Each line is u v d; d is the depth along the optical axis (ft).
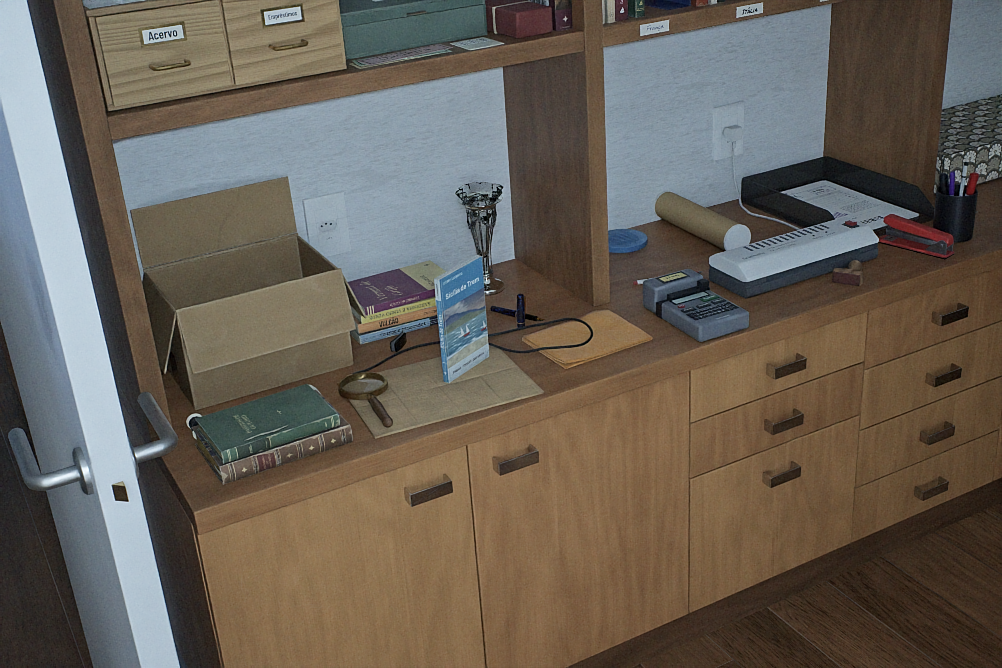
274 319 6.612
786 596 8.580
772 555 8.054
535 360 6.936
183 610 7.076
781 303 7.427
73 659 8.478
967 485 8.865
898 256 7.976
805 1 7.524
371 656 6.661
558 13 6.818
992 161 9.084
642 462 7.152
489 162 8.009
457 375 6.765
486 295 7.816
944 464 8.634
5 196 4.157
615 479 7.093
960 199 7.993
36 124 3.484
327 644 6.481
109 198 5.842
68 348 3.764
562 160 7.417
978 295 8.138
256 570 6.090
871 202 8.840
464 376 6.778
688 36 8.433
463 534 6.673
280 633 6.303
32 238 3.667
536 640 7.249
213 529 5.807
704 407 7.242
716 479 7.520
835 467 8.048
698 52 8.524
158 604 4.249
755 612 8.472
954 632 8.160
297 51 6.106
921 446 8.427
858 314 7.522
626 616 7.564
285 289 6.635
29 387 5.948
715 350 7.025
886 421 8.140
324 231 7.585
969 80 9.969
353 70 6.288
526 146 7.785
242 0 5.881
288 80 6.174
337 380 6.865
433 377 6.791
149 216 6.886
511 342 7.169
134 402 6.583
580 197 7.340
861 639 8.153
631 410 6.959
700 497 7.507
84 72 5.581
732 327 7.056
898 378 8.038
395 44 6.636
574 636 7.398
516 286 7.924
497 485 6.667
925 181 8.625
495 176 8.070
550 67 7.252
